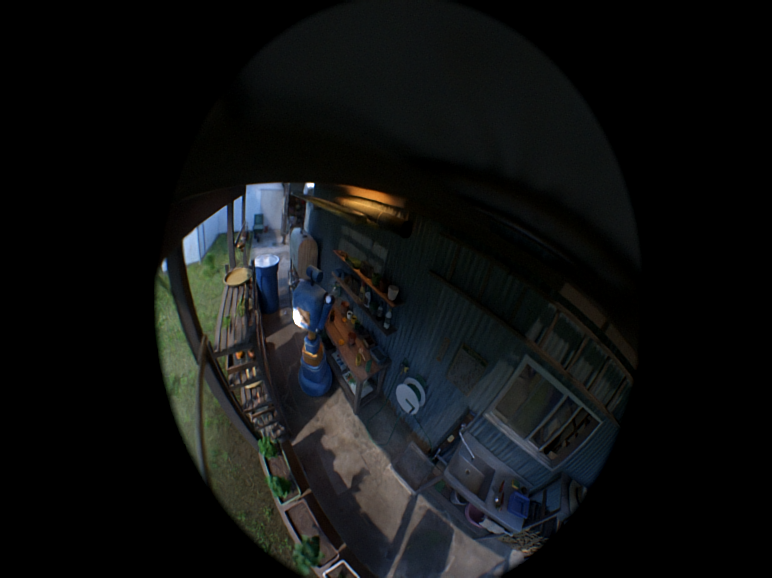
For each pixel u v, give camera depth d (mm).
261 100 89
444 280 1312
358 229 2211
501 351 1125
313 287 1614
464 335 1348
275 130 115
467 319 1321
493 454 1160
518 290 992
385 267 1931
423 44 54
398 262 1775
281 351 2303
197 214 349
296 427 1528
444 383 1544
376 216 1662
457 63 57
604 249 117
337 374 2278
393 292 1666
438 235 1408
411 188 346
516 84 54
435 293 1511
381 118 188
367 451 1658
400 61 68
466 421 1293
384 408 2260
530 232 511
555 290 761
